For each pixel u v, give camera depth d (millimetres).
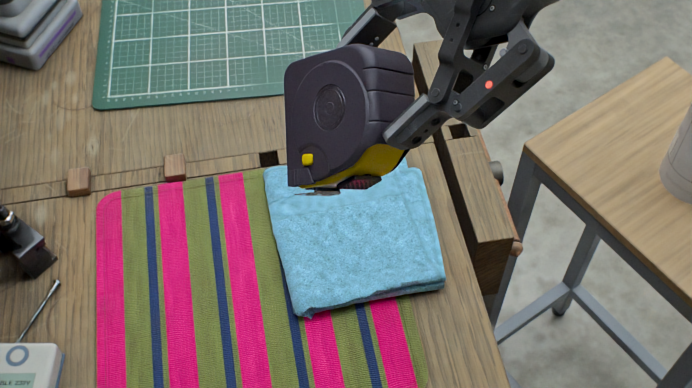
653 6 2406
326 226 871
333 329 817
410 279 819
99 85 1015
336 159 495
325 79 503
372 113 478
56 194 921
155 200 911
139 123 983
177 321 823
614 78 2236
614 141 1099
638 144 1096
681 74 1172
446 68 455
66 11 1055
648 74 1172
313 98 511
